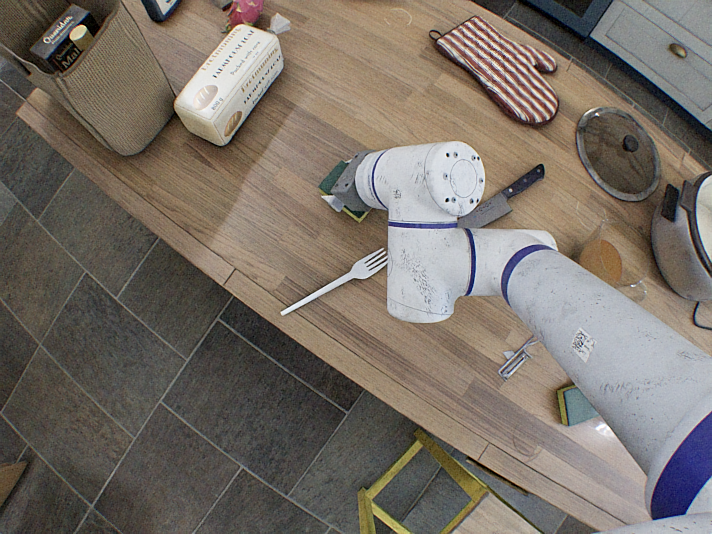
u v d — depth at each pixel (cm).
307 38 93.2
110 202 179.4
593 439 75.4
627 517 71.5
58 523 147.8
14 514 147.6
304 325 79.6
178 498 153.5
